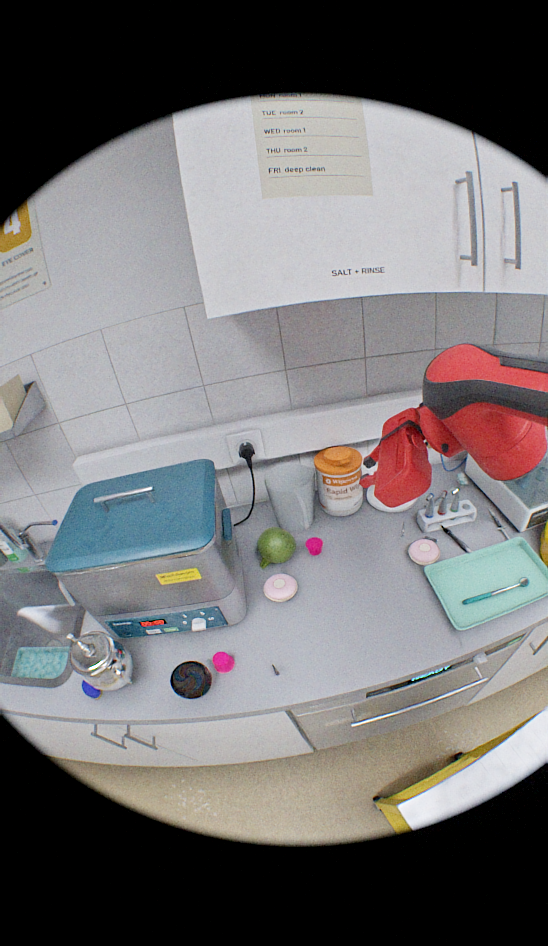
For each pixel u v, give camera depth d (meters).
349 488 0.879
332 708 0.650
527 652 0.796
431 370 0.350
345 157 0.329
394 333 0.814
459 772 0.455
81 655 0.516
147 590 0.574
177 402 0.815
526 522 0.754
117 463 0.821
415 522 0.882
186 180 0.318
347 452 0.880
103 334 0.682
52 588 0.908
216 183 0.329
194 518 0.577
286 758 1.071
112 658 0.535
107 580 0.544
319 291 0.438
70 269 0.583
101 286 0.626
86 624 0.704
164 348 0.734
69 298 0.620
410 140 0.317
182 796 0.918
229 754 0.856
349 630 0.655
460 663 0.644
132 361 0.734
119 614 0.604
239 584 0.700
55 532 0.959
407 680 0.624
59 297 0.611
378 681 0.554
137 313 0.681
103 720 0.506
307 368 0.830
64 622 0.900
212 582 0.590
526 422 0.330
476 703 1.138
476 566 0.732
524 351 0.901
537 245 0.426
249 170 0.326
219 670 0.598
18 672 0.725
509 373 0.268
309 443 0.897
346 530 0.893
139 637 0.676
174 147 0.479
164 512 0.599
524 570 0.693
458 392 0.312
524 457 0.342
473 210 0.358
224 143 0.296
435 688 0.731
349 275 0.430
